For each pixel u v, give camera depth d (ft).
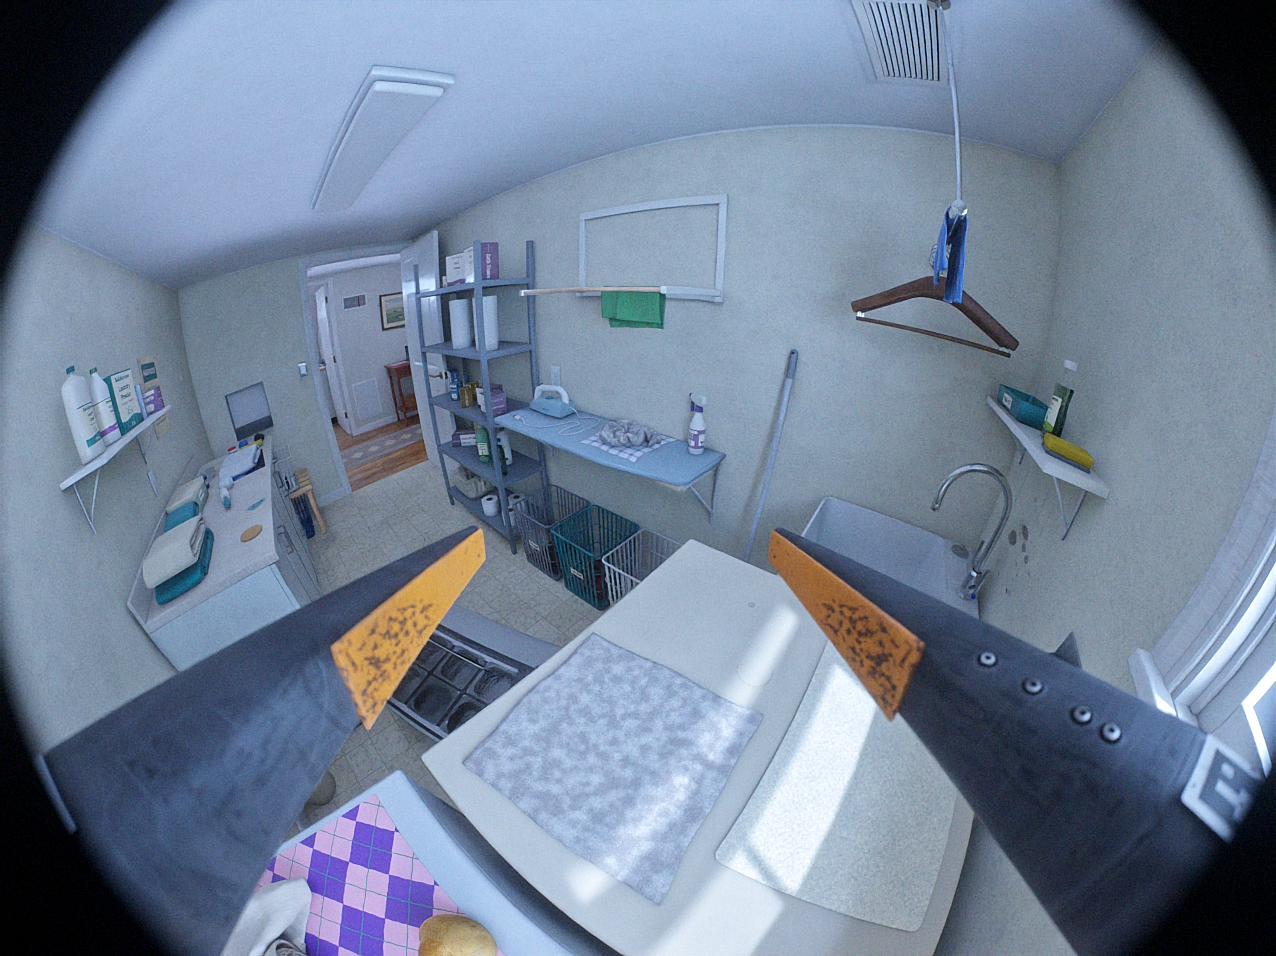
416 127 2.250
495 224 5.787
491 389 6.495
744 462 4.693
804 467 4.211
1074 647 0.948
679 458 4.615
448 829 0.975
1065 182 1.186
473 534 0.351
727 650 1.892
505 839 0.953
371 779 2.950
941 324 2.709
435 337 7.692
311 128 1.449
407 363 13.090
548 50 1.502
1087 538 1.146
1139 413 0.783
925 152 2.024
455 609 5.070
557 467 7.199
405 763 3.310
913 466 3.388
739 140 3.017
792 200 3.058
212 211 1.670
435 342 7.773
